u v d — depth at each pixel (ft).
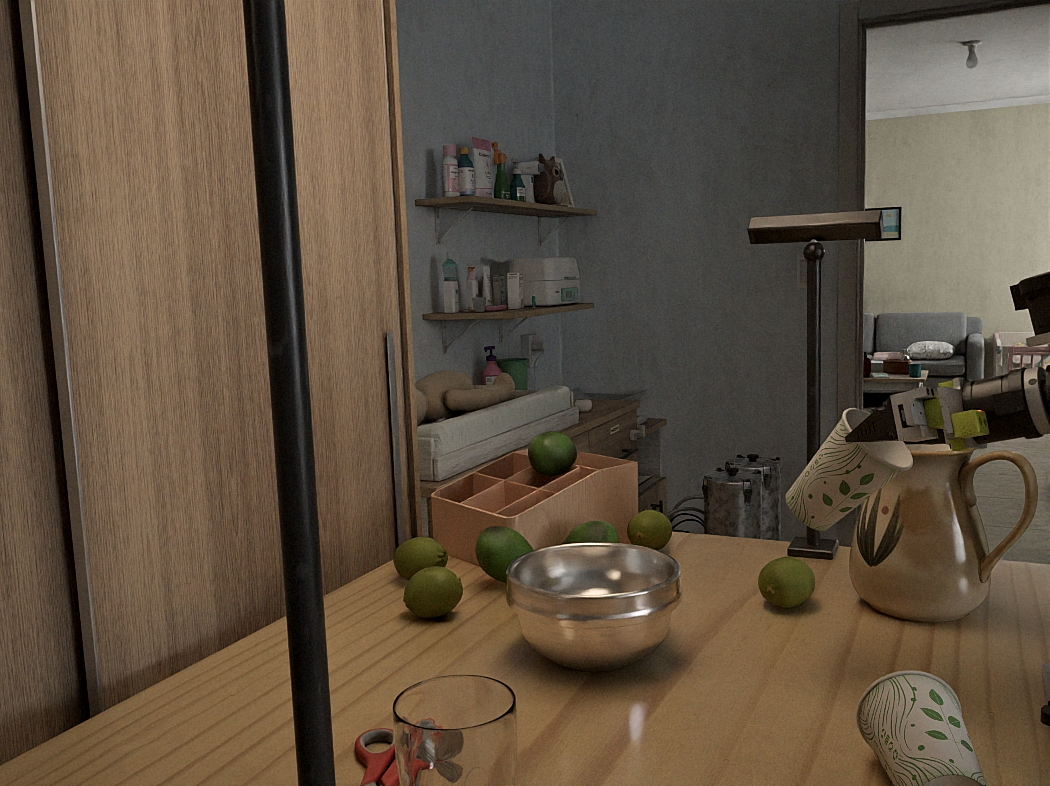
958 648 3.180
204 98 3.552
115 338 3.209
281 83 1.365
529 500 4.255
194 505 3.553
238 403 3.753
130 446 3.277
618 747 2.605
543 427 7.867
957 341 27.148
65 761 2.637
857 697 2.851
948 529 3.339
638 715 2.786
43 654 3.109
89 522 3.131
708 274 11.196
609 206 11.609
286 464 1.426
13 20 2.962
